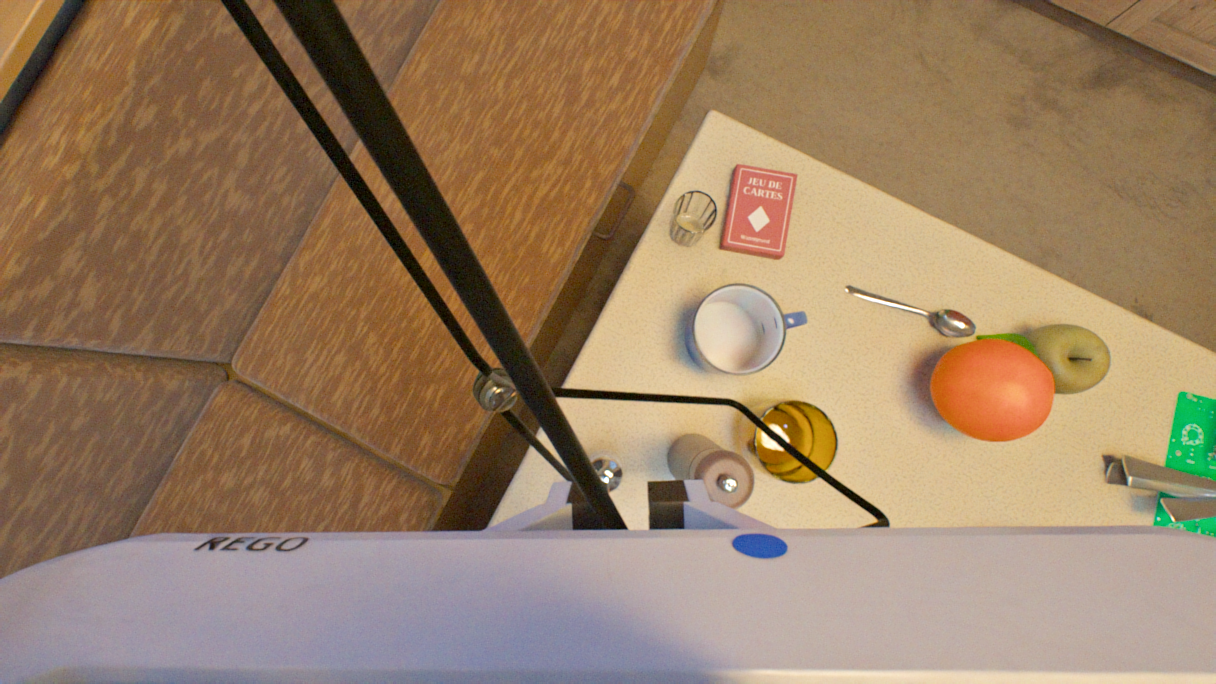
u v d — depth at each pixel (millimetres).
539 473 605
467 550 95
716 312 613
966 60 1400
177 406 882
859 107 1396
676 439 605
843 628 71
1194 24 1236
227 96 695
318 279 928
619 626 73
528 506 603
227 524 896
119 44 568
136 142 618
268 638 74
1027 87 1391
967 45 1404
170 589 87
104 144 588
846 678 64
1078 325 606
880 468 597
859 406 604
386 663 68
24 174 555
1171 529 93
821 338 611
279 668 69
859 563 86
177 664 70
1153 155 1368
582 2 960
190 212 728
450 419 902
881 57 1406
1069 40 1399
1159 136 1372
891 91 1398
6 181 554
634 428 607
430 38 961
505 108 947
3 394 618
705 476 438
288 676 69
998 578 80
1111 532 92
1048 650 66
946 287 613
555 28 957
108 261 656
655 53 949
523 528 120
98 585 88
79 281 635
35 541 755
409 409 905
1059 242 1355
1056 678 62
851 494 262
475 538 99
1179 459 589
